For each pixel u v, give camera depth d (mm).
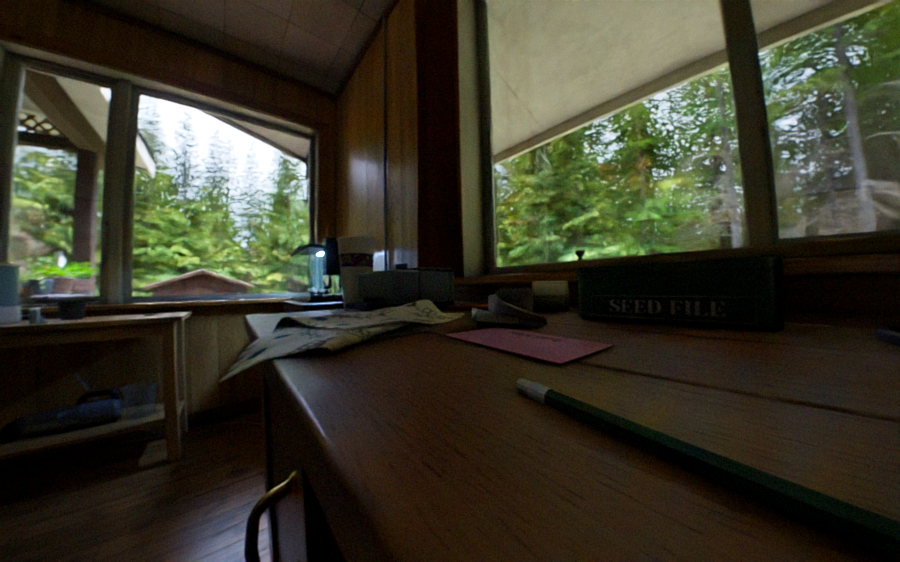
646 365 156
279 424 380
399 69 1302
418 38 1005
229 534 788
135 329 1083
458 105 837
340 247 590
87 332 988
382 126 1443
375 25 1478
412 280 507
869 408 87
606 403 108
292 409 122
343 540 69
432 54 956
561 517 55
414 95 1196
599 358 175
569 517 55
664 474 65
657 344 208
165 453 1193
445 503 60
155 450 1213
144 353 1349
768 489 52
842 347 171
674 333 249
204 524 819
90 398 1209
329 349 196
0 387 1021
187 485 994
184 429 1357
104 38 1239
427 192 996
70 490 921
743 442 76
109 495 914
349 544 66
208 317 1536
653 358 170
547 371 152
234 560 706
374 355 198
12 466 1022
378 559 52
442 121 911
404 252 1266
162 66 1399
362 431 92
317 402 116
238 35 1480
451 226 867
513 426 93
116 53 1272
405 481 67
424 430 92
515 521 54
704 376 133
